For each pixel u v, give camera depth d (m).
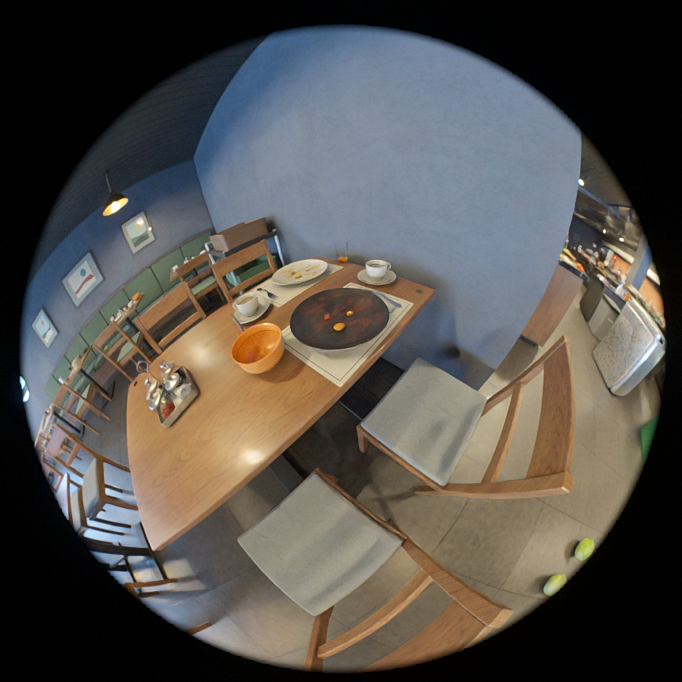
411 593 0.138
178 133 0.558
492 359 0.705
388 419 0.605
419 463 0.487
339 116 0.393
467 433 0.518
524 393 0.968
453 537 0.519
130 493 0.574
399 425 0.585
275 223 1.226
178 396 0.387
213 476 0.268
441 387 0.658
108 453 0.754
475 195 0.377
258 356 0.469
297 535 0.363
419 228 0.611
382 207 0.650
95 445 0.752
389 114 0.308
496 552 0.360
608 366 0.636
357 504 0.447
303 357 0.465
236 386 0.422
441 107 0.197
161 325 2.106
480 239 0.469
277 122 0.520
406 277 0.815
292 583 0.242
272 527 0.377
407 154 0.413
